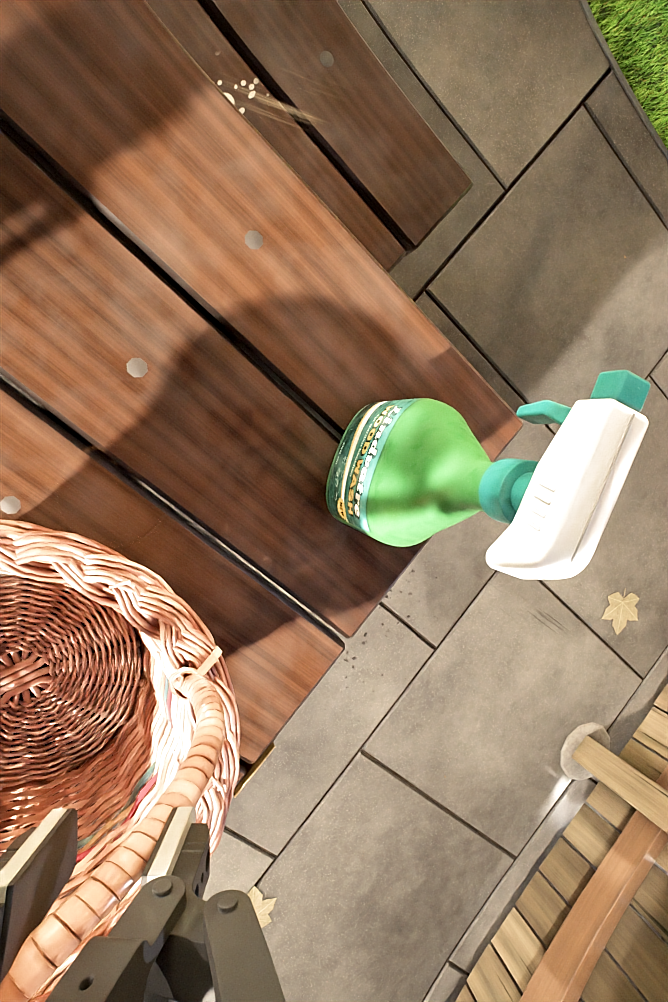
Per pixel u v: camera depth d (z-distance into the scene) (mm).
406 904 1485
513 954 1455
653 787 1386
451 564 1411
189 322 437
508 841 1567
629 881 1338
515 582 1477
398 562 516
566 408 269
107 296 417
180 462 446
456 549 1410
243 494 464
